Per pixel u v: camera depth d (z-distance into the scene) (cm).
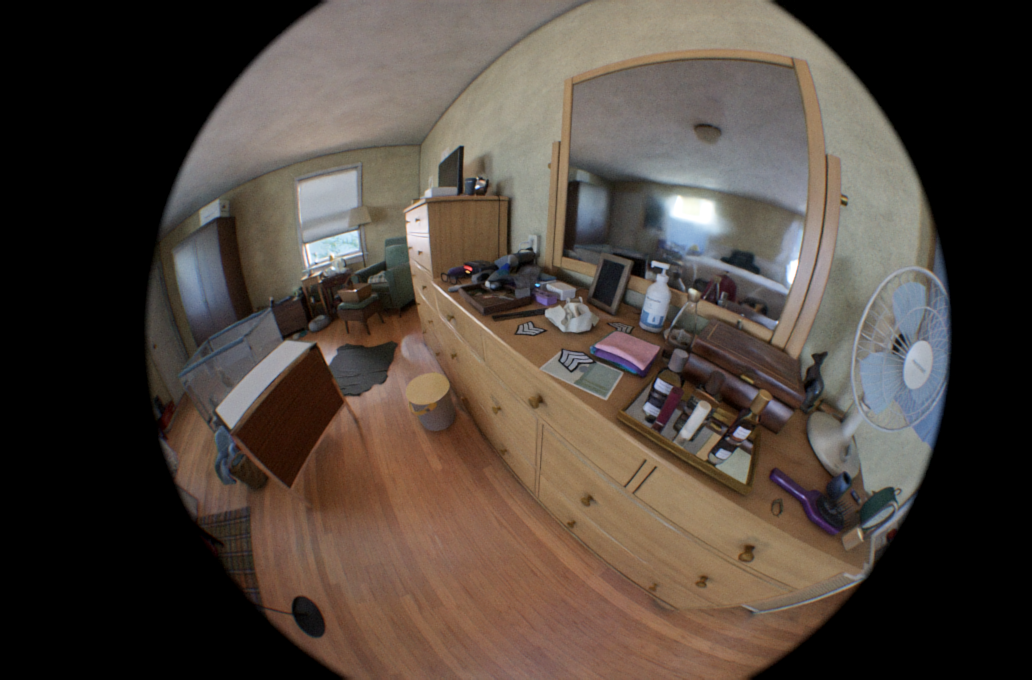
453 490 84.5
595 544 55.3
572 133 64.2
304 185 140.1
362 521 56.1
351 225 200.7
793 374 26.6
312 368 73.6
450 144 156.0
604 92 47.0
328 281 200.6
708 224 45.7
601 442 37.3
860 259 15.7
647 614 32.8
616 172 59.7
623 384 40.7
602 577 51.9
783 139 19.1
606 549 50.6
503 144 104.0
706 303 52.8
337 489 64.2
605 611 37.6
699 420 24.8
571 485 52.0
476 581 48.0
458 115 131.8
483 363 71.5
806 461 18.3
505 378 60.7
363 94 68.8
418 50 46.1
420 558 51.2
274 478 33.0
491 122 104.6
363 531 52.0
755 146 26.2
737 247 41.8
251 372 45.2
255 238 108.6
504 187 116.2
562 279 105.1
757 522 14.0
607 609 38.3
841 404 25.0
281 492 42.5
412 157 233.7
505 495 86.2
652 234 59.4
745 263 41.4
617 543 44.3
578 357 47.7
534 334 55.7
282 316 159.6
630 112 45.7
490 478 93.4
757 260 38.6
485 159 121.8
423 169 237.3
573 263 86.4
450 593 40.7
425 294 130.2
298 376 63.4
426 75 77.5
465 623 29.8
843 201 13.2
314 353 75.7
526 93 76.3
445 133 159.2
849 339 22.9
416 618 25.5
